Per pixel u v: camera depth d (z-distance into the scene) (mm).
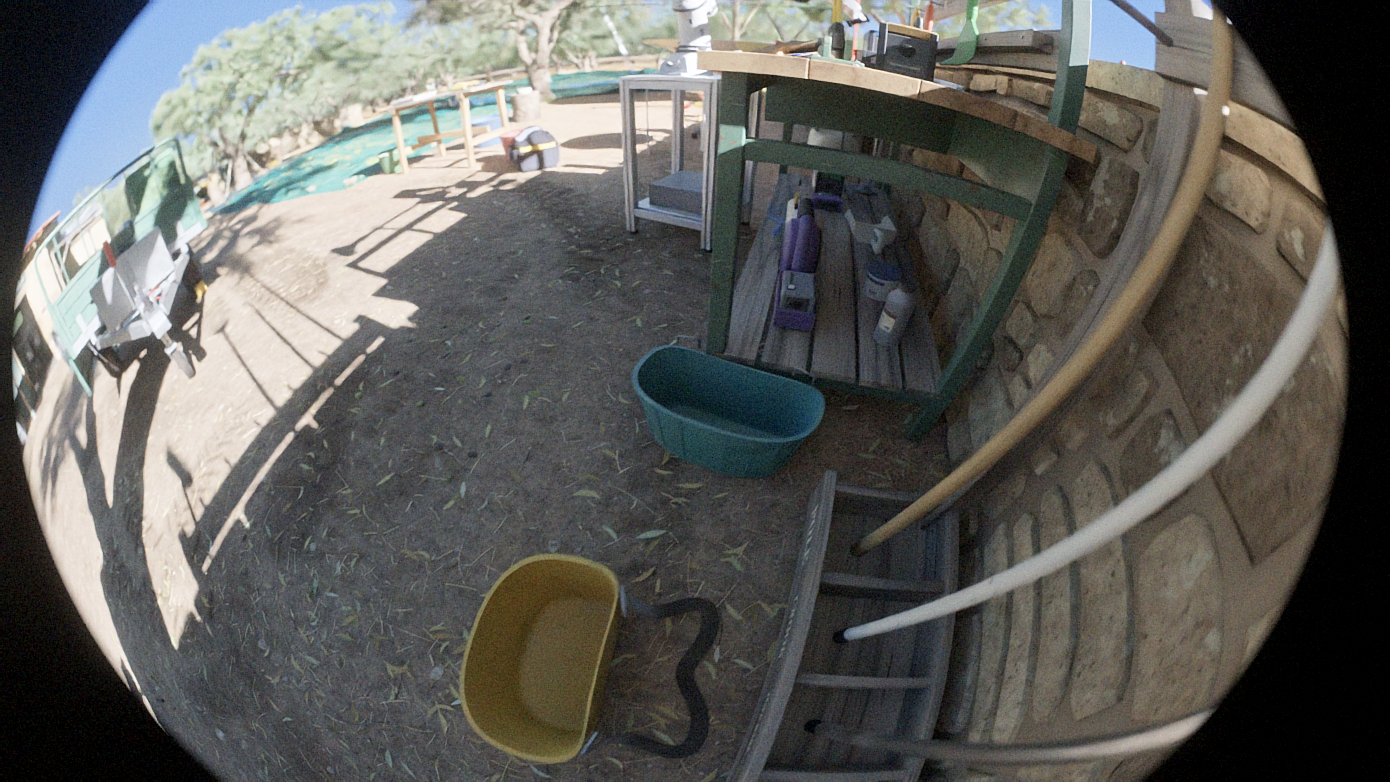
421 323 1350
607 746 456
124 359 1157
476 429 1010
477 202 2258
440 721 442
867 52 904
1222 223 161
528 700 515
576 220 1961
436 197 2414
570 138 3523
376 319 1375
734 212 697
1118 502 321
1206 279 200
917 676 479
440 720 442
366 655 518
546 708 506
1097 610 254
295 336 1307
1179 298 255
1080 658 228
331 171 4052
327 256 1865
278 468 839
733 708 526
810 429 783
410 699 465
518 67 32525
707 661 606
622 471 936
